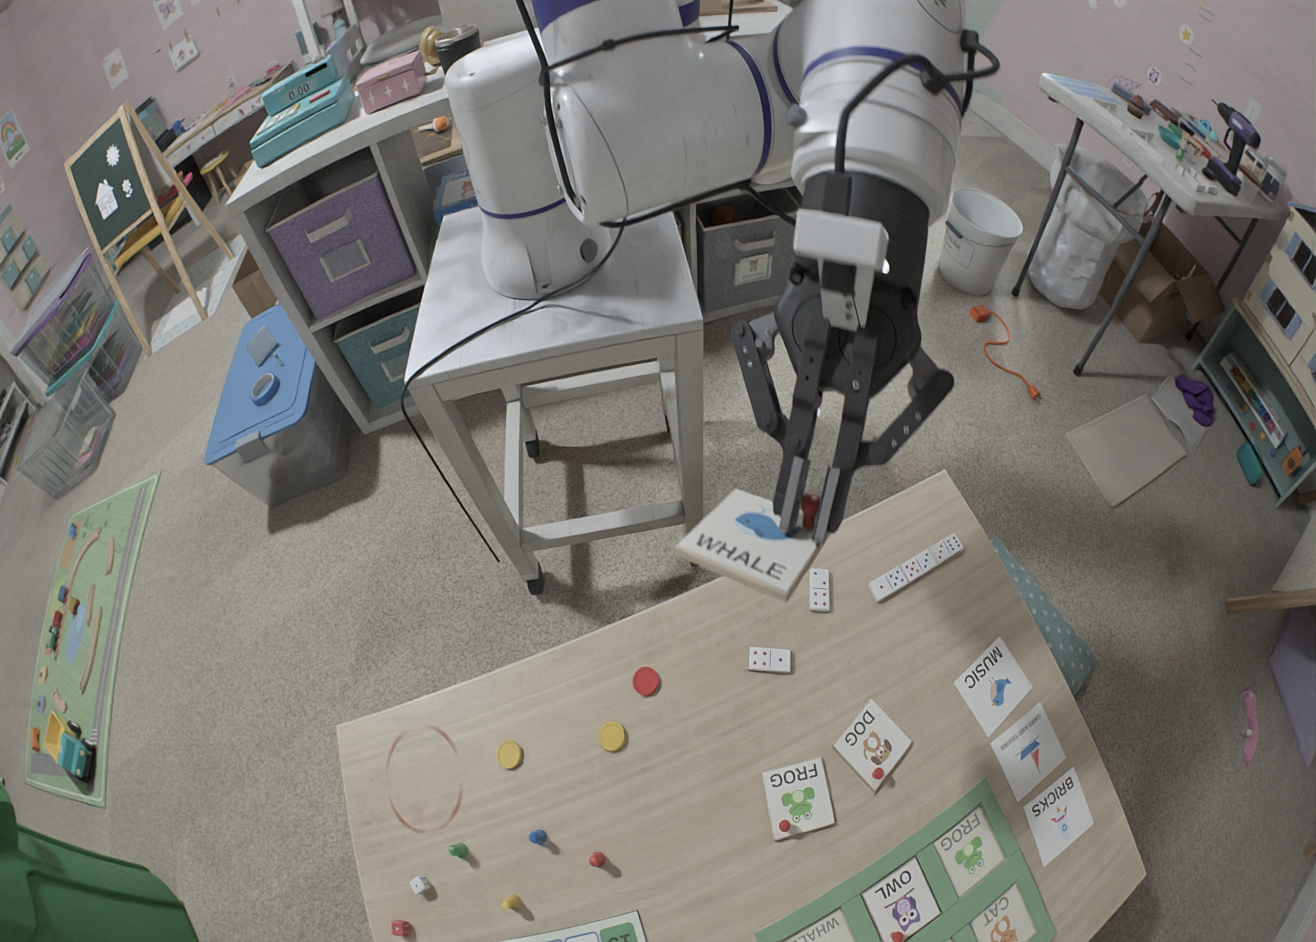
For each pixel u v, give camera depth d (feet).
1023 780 1.536
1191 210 2.456
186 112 7.754
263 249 3.026
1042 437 4.253
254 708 3.373
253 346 3.953
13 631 3.565
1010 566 3.373
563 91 0.916
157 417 5.348
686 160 1.026
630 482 4.277
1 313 4.541
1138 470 3.960
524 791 1.689
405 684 3.507
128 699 3.305
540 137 1.773
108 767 2.900
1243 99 2.872
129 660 3.523
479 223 2.661
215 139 8.721
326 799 3.044
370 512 4.284
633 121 0.937
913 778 1.616
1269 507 3.539
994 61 0.640
